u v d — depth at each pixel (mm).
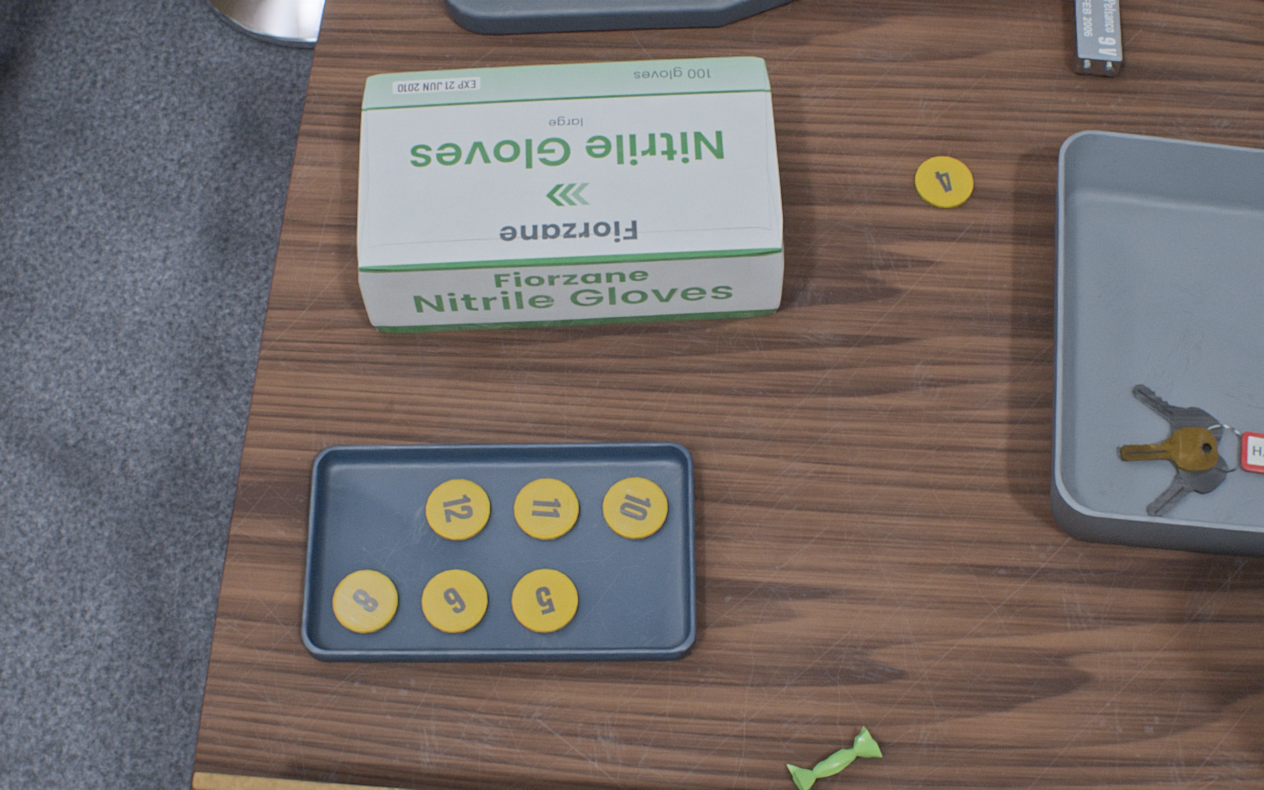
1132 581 915
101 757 1667
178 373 1841
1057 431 898
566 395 968
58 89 2002
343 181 1030
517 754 884
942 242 1004
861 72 1055
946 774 874
